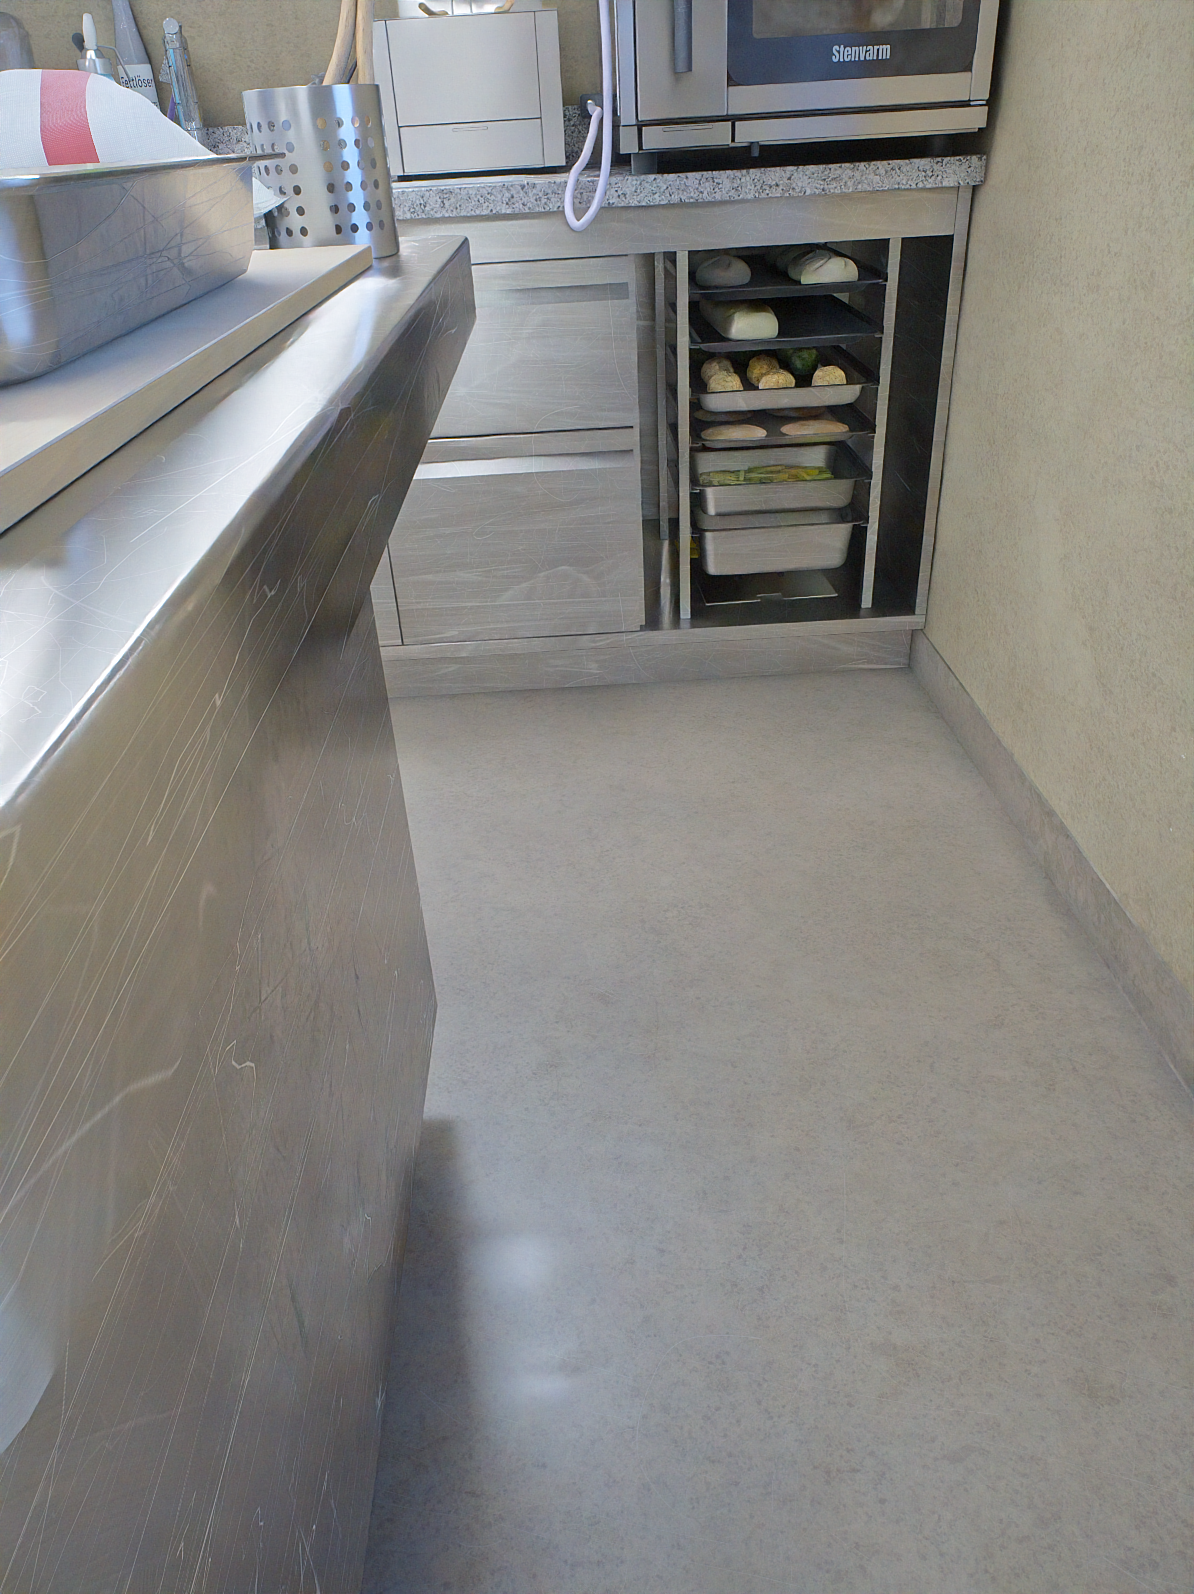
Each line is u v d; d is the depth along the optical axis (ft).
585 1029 4.640
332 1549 2.335
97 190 1.169
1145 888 4.444
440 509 6.609
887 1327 3.438
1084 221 4.627
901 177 5.670
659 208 5.839
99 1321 1.360
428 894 5.522
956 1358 3.341
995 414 5.722
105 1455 1.355
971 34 5.206
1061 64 4.751
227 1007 1.886
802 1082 4.323
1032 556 5.361
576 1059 4.494
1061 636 5.088
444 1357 3.430
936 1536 2.929
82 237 1.137
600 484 6.559
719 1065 4.424
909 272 6.737
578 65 7.466
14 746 0.521
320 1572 2.238
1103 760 4.743
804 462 7.475
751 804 6.084
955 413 6.317
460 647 7.065
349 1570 2.462
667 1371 3.354
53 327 1.086
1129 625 4.448
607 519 6.668
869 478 6.750
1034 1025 4.523
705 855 5.687
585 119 7.500
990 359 5.746
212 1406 1.711
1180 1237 3.653
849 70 5.264
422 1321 3.537
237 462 0.966
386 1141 3.136
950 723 6.700
